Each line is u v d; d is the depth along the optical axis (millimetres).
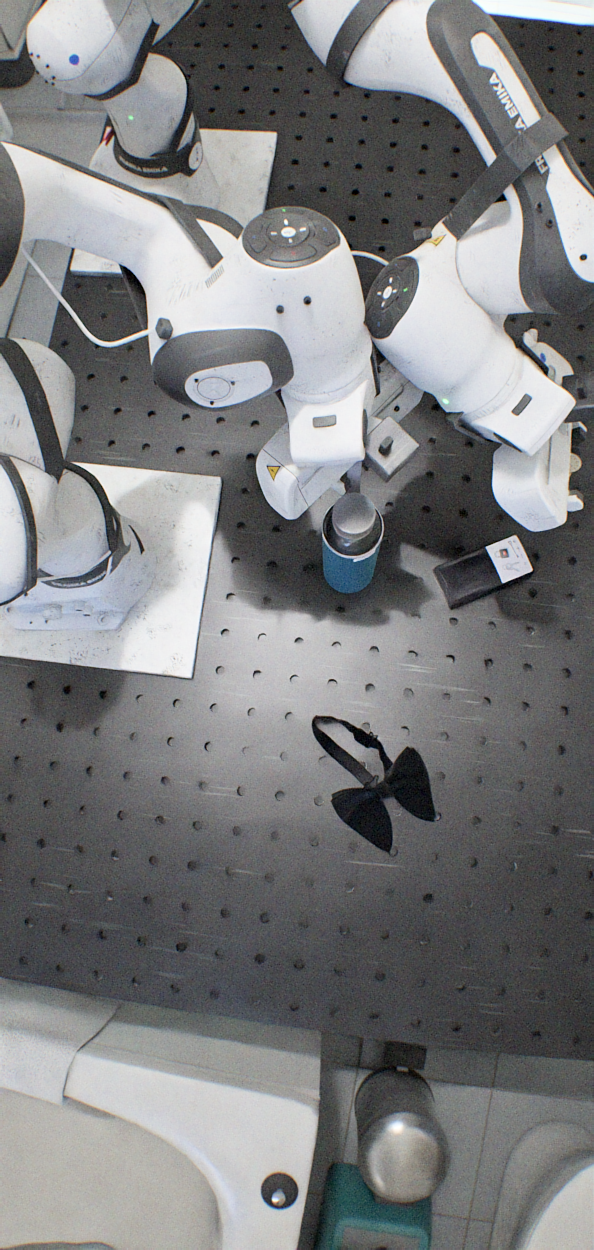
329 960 916
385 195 1125
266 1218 1007
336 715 972
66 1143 1431
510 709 963
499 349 651
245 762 967
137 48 792
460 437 1036
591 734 952
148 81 844
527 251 561
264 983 914
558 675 968
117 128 934
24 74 2063
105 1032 1180
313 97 1161
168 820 958
